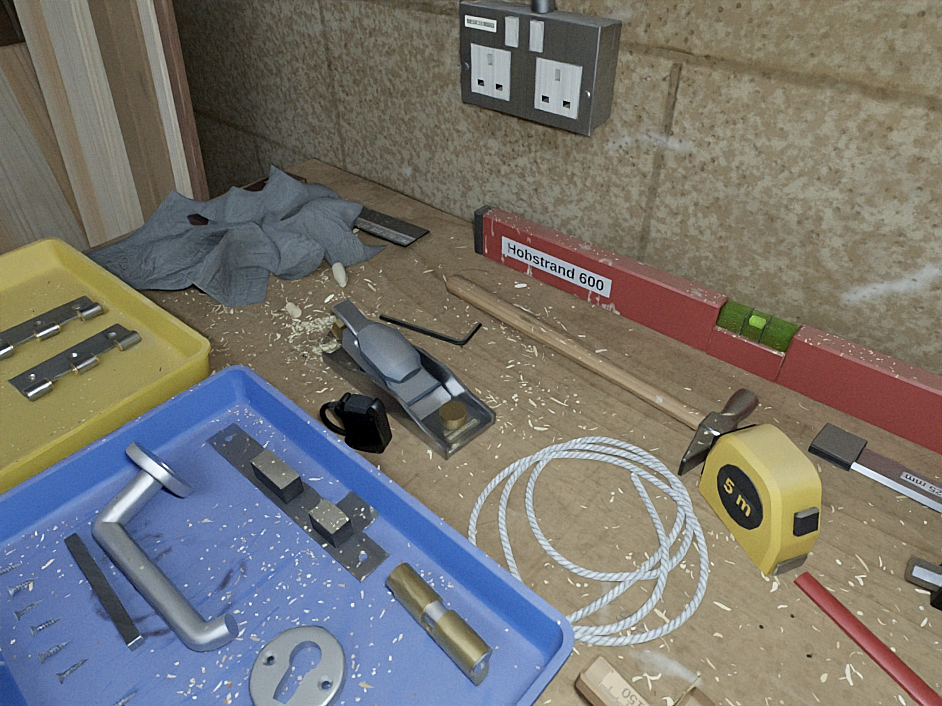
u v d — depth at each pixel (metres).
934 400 0.444
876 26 0.400
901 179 0.432
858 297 0.491
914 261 0.452
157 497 0.444
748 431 0.394
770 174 0.489
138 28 0.765
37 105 1.163
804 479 0.367
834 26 0.414
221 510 0.435
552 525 0.423
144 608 0.381
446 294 0.633
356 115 0.791
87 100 0.900
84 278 0.652
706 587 0.387
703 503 0.434
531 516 0.423
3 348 0.559
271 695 0.333
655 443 0.477
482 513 0.432
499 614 0.371
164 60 0.762
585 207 0.624
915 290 0.461
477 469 0.461
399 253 0.696
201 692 0.343
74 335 0.590
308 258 0.642
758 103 0.469
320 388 0.531
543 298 0.625
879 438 0.476
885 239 0.458
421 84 0.690
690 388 0.522
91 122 0.922
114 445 0.449
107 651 0.362
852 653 0.354
